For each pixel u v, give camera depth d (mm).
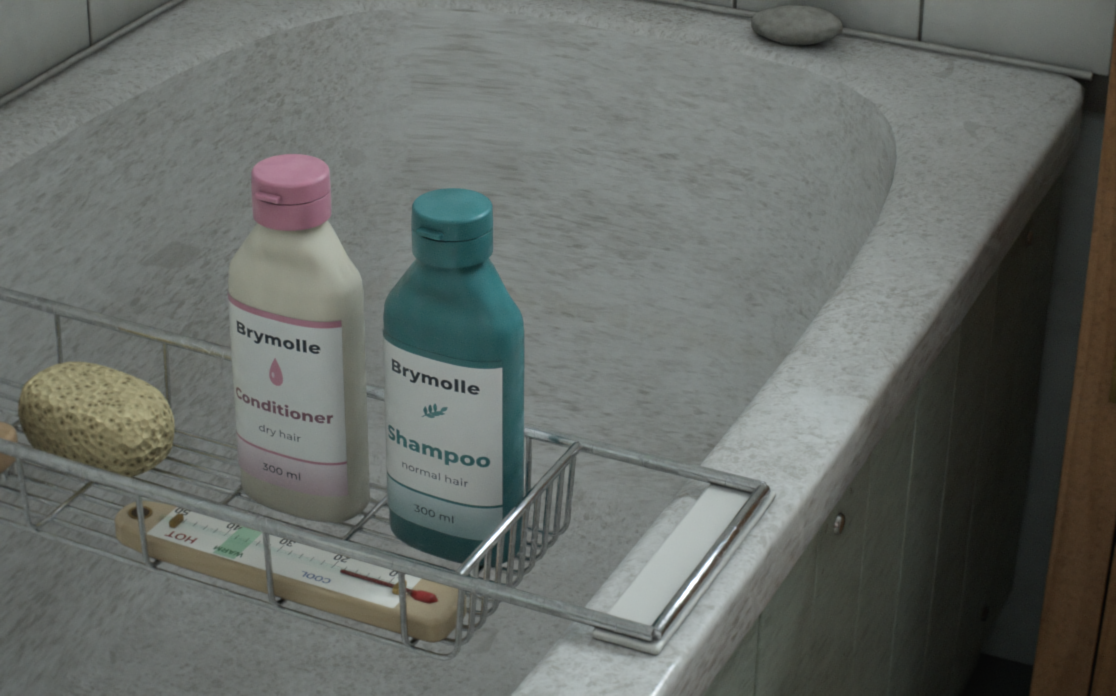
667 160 1872
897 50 1815
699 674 1132
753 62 1817
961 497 1689
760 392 1349
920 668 1684
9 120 1680
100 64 1777
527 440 1286
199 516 1272
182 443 1854
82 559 1755
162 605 1817
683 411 1918
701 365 1904
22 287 1653
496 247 1957
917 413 1509
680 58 1843
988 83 1757
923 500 1576
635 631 1114
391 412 1245
